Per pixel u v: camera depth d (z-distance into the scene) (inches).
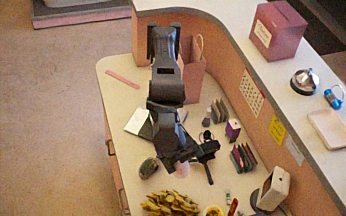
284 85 42.42
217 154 49.52
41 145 84.23
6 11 119.29
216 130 52.39
